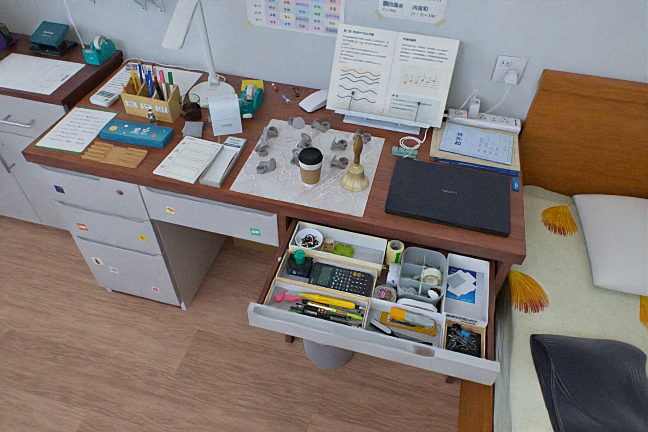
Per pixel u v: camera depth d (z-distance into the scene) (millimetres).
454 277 1250
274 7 1529
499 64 1463
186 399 1646
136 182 1356
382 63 1458
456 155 1399
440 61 1423
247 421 1599
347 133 1496
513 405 1128
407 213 1233
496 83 1517
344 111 1490
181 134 1474
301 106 1583
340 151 1431
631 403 1093
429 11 1414
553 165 1610
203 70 1744
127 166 1356
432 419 1621
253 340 1811
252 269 2048
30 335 1802
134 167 1352
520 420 1102
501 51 1443
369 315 1166
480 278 1255
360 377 1718
